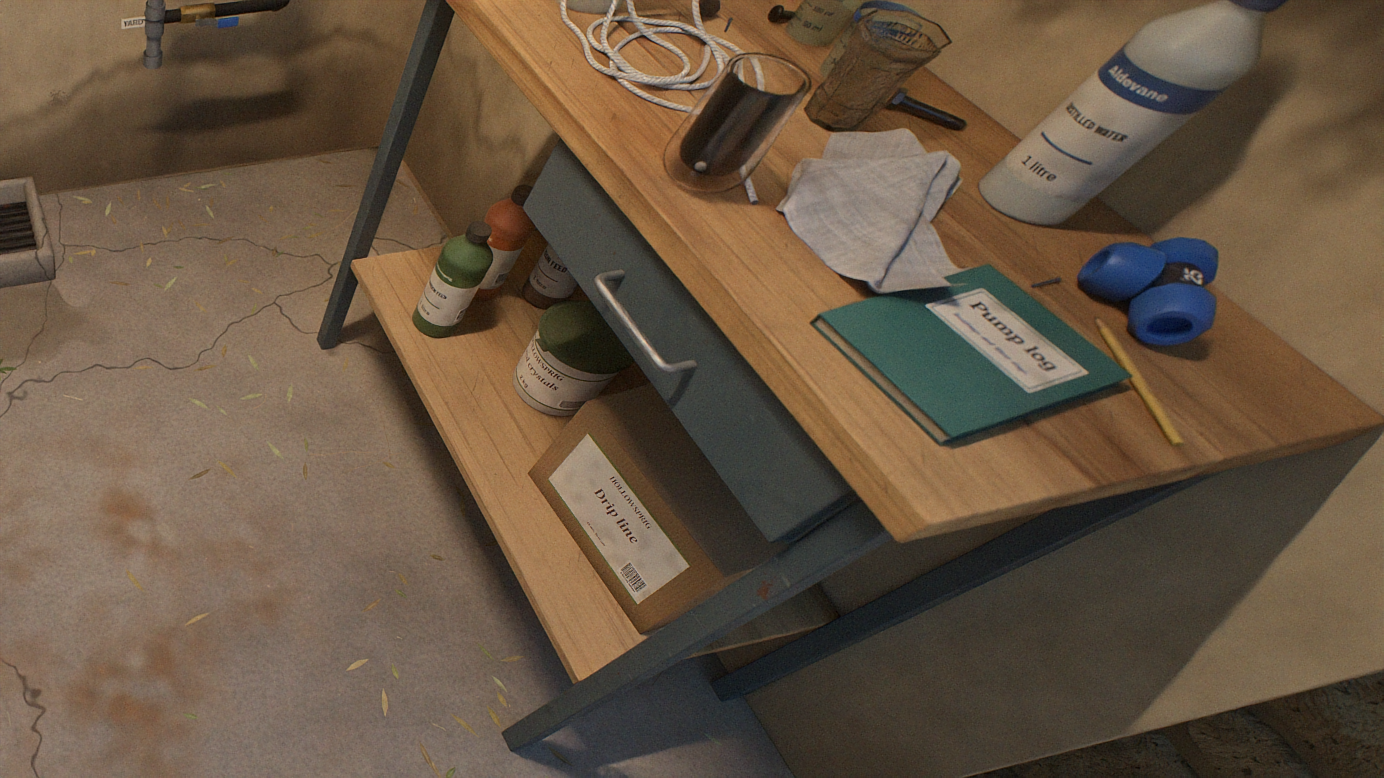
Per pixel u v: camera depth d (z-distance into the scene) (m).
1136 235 0.833
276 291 1.984
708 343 0.843
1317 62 0.710
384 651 1.487
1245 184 0.764
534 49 1.027
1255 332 0.760
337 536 1.617
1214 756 0.984
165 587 1.562
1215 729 0.981
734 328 0.798
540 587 1.253
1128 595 0.899
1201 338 0.756
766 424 0.795
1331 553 0.750
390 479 1.688
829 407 0.720
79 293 1.987
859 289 0.796
